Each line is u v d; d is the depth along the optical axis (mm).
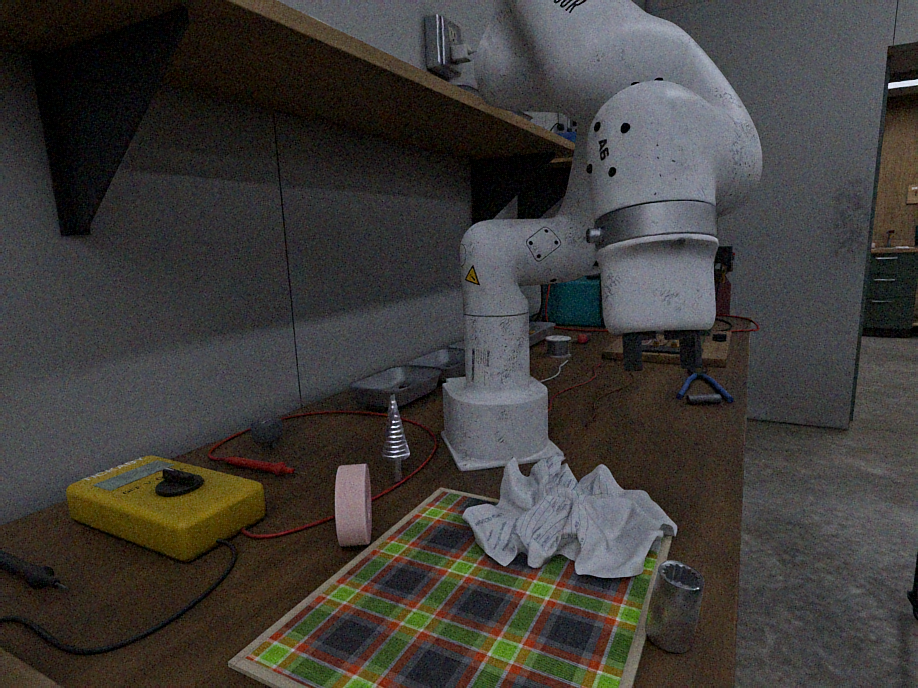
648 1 3183
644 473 600
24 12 451
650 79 384
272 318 834
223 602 406
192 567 451
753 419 3347
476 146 1181
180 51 552
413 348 1192
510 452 629
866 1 2737
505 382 635
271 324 833
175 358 696
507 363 631
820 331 3089
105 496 499
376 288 1062
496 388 636
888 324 5613
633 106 331
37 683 305
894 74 4893
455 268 1339
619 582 409
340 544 456
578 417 792
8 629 384
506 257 609
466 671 329
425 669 332
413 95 748
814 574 1841
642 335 345
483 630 363
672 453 652
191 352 716
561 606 384
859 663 1460
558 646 347
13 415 545
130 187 634
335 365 969
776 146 3024
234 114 753
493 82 516
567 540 432
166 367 686
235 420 784
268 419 714
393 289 1112
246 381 798
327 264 935
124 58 494
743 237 3180
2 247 529
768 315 3195
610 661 333
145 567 454
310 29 524
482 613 380
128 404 647
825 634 1568
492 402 625
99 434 619
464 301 644
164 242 674
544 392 659
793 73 2928
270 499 568
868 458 2744
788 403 3231
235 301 773
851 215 2925
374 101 774
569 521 436
